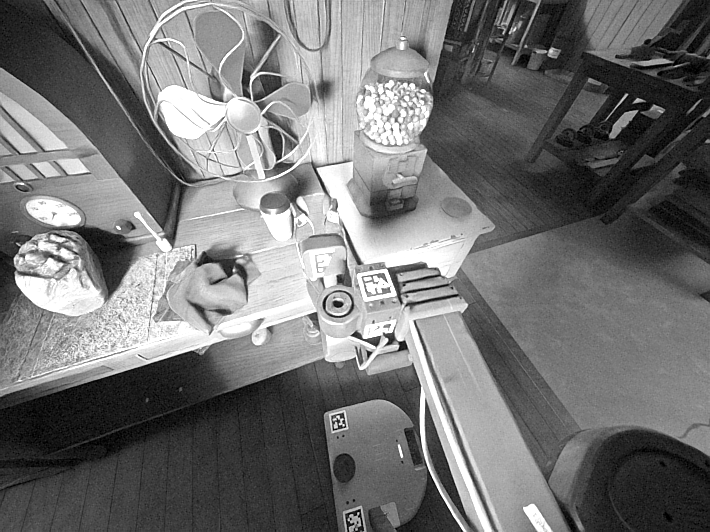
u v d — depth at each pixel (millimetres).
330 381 1139
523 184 2098
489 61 3251
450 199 757
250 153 569
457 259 836
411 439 930
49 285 421
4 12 392
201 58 584
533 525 149
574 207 1944
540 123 2797
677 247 1729
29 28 409
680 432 1072
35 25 421
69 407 838
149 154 612
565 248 1683
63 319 479
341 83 723
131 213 541
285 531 854
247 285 544
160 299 505
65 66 431
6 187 440
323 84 710
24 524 840
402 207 713
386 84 596
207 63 593
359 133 653
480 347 1259
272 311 519
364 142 610
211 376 911
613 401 1135
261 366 938
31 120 391
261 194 668
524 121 2811
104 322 479
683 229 1533
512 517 151
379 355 270
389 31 670
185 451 971
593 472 166
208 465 949
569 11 3674
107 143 468
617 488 164
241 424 1029
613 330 1342
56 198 474
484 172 2181
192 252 586
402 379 1156
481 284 1485
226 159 770
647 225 1853
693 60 1472
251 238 624
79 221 520
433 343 213
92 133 437
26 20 413
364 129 582
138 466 939
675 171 2311
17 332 461
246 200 671
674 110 1431
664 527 154
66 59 439
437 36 684
